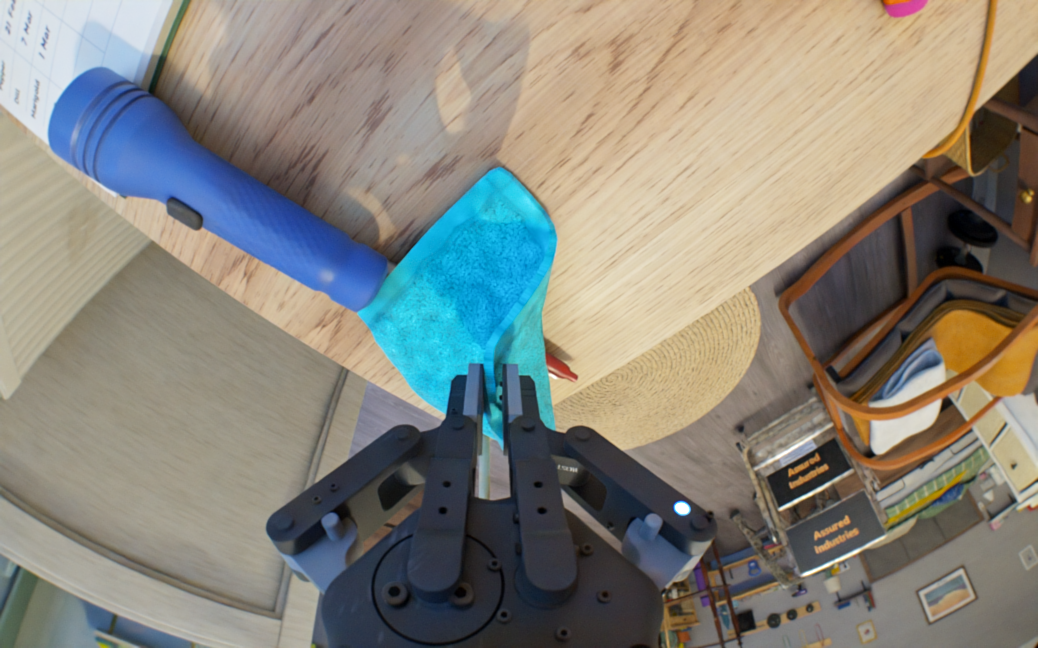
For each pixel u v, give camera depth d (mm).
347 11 115
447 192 168
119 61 101
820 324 1303
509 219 174
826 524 1123
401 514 1789
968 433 1671
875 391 826
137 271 755
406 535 90
